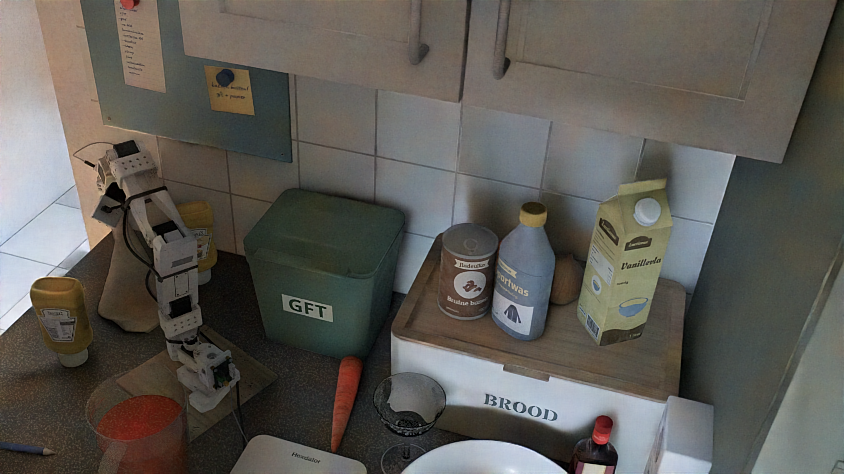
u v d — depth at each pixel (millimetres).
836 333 556
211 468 1110
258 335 1325
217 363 1156
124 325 1308
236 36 855
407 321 1123
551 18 747
